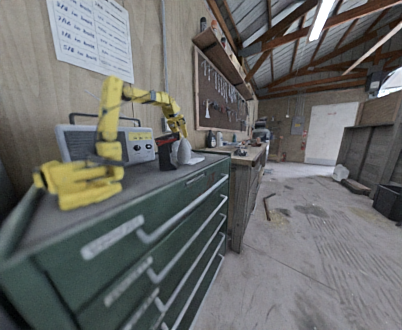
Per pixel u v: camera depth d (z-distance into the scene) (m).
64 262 0.123
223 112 1.412
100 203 0.181
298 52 2.768
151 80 0.651
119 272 0.180
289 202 1.555
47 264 0.110
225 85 1.412
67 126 0.266
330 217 1.221
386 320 0.488
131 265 0.203
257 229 1.120
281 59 2.920
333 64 2.971
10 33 0.267
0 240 0.092
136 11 0.524
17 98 0.293
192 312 0.439
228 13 1.483
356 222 1.122
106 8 0.425
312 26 1.430
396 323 0.476
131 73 0.550
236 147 1.241
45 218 0.142
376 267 0.711
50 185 0.158
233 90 1.671
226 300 0.606
